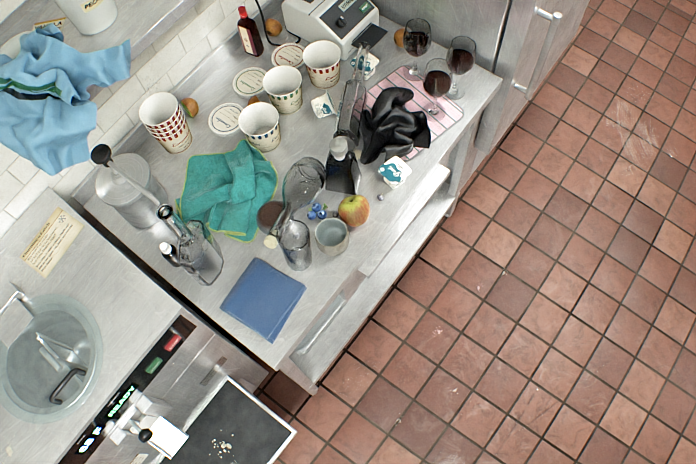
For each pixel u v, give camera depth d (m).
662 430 1.878
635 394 1.940
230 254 1.279
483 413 1.956
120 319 1.084
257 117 1.368
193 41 1.372
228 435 1.498
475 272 2.169
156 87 1.359
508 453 1.893
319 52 1.425
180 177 1.368
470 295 2.134
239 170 1.312
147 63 1.280
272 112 1.341
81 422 1.003
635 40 2.605
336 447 1.938
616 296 2.095
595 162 2.335
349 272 1.247
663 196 2.254
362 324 2.113
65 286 1.118
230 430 1.503
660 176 2.293
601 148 2.361
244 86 1.455
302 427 1.972
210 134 1.414
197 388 1.424
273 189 1.333
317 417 1.984
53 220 1.182
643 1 2.717
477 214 2.266
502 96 1.533
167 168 1.381
